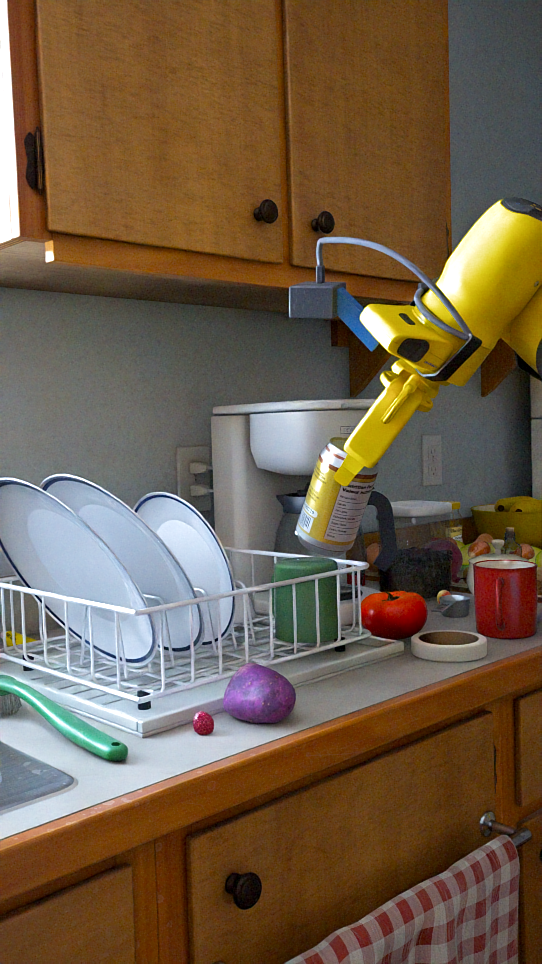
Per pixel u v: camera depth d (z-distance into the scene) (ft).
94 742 2.674
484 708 3.637
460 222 6.809
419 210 4.705
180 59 3.632
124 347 4.773
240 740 2.777
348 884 3.032
